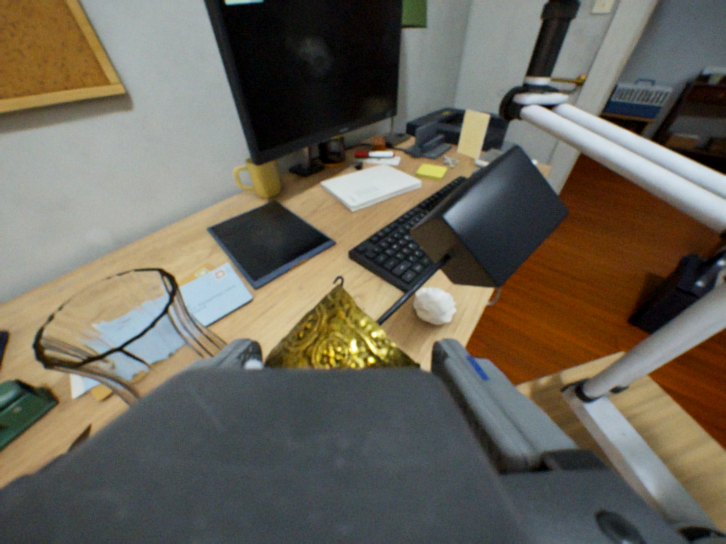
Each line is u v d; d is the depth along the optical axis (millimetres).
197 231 542
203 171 594
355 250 450
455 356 98
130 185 492
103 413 272
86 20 354
